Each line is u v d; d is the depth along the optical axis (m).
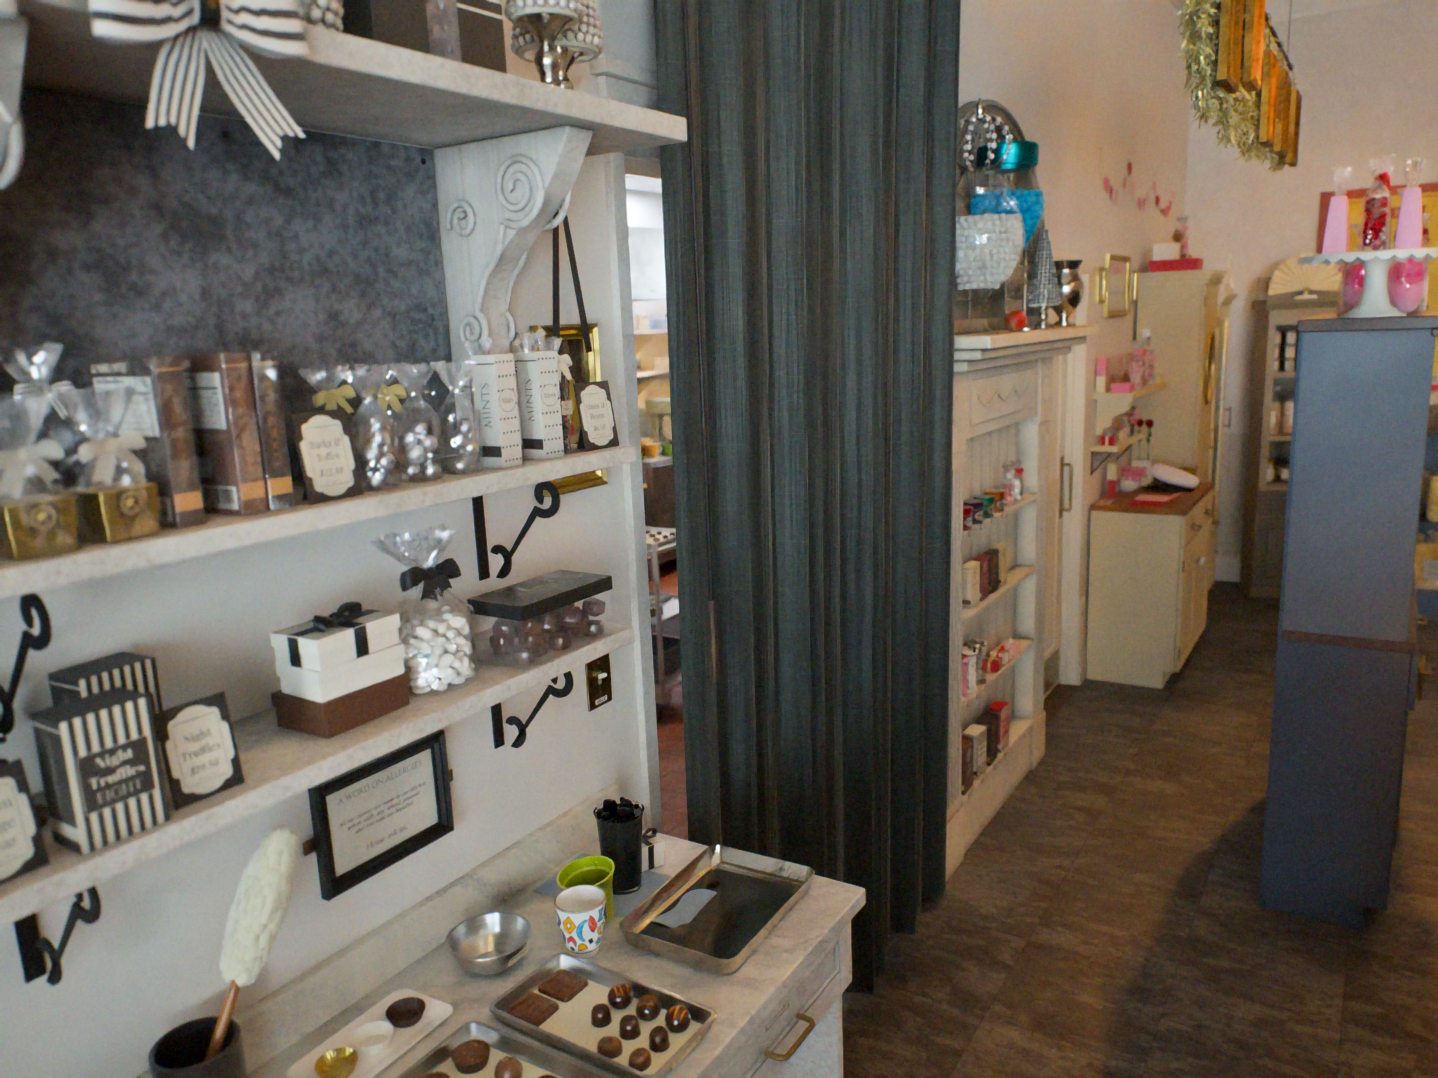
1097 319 5.089
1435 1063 2.585
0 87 0.877
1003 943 3.150
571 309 1.854
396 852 1.589
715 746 2.111
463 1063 1.366
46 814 1.085
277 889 1.307
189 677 1.304
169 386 1.070
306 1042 1.452
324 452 1.232
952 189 2.897
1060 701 5.066
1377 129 6.238
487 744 1.757
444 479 1.378
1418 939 3.085
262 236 1.335
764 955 1.608
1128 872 3.517
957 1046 2.716
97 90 1.131
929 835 3.325
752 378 2.172
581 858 1.743
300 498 1.264
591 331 1.873
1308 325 2.891
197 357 1.137
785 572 2.363
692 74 1.849
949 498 3.089
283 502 1.190
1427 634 5.848
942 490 3.082
